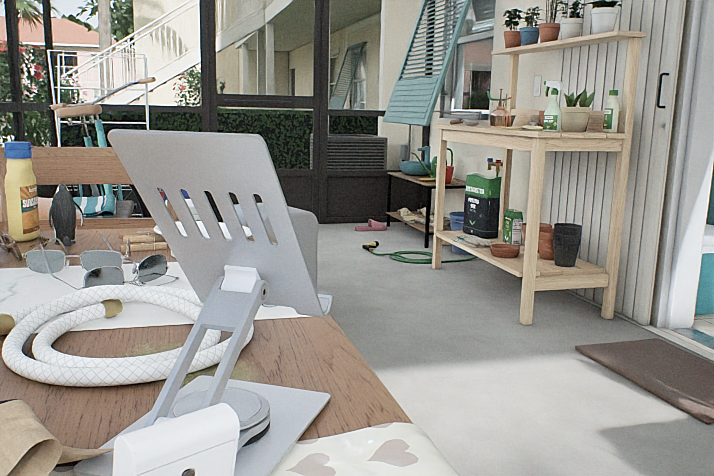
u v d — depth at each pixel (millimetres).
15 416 381
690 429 2092
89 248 1084
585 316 3231
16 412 386
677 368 2567
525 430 2059
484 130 3363
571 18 3269
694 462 1893
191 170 425
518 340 2869
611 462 1882
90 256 907
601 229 3393
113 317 735
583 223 3540
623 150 3039
